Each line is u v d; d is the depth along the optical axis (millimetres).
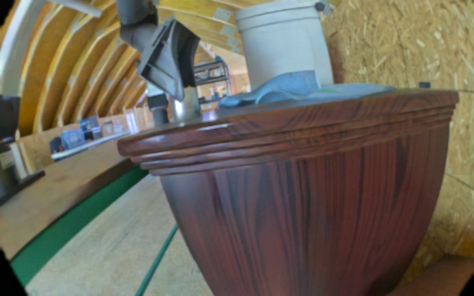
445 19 137
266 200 200
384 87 216
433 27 190
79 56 2144
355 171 187
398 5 275
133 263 843
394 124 161
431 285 113
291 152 181
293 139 174
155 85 240
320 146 179
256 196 199
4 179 70
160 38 216
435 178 181
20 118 1386
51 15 857
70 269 608
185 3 1941
